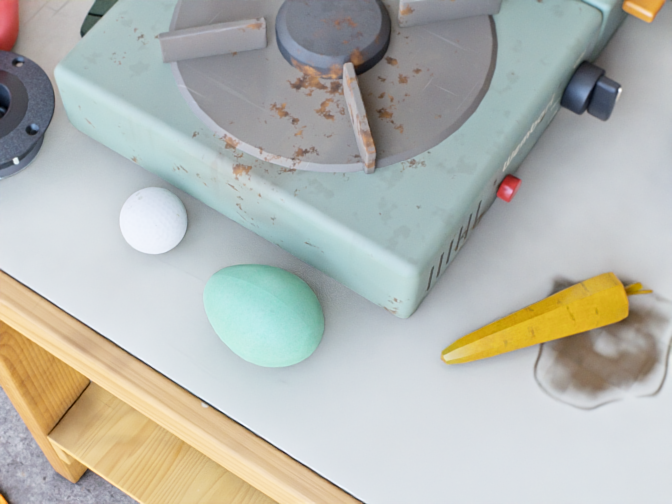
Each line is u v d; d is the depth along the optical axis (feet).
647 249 2.475
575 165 2.567
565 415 2.322
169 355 2.397
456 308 2.427
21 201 2.561
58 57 2.726
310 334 2.246
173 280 2.470
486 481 2.269
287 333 2.223
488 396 2.343
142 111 2.346
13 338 3.899
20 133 2.472
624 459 2.280
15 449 5.267
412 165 2.275
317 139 2.296
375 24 2.354
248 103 2.338
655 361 2.364
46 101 2.508
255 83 2.360
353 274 2.318
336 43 2.335
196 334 2.416
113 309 2.444
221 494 4.478
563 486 2.260
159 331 2.421
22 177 2.587
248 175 2.278
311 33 2.346
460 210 2.238
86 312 2.443
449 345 2.348
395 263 2.193
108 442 4.577
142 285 2.466
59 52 2.732
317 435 2.317
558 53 2.384
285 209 2.268
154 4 2.461
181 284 2.465
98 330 2.425
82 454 4.559
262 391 2.359
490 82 2.355
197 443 2.398
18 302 2.455
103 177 2.582
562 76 2.379
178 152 2.348
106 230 2.525
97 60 2.402
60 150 2.615
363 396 2.350
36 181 2.582
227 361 2.389
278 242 2.410
